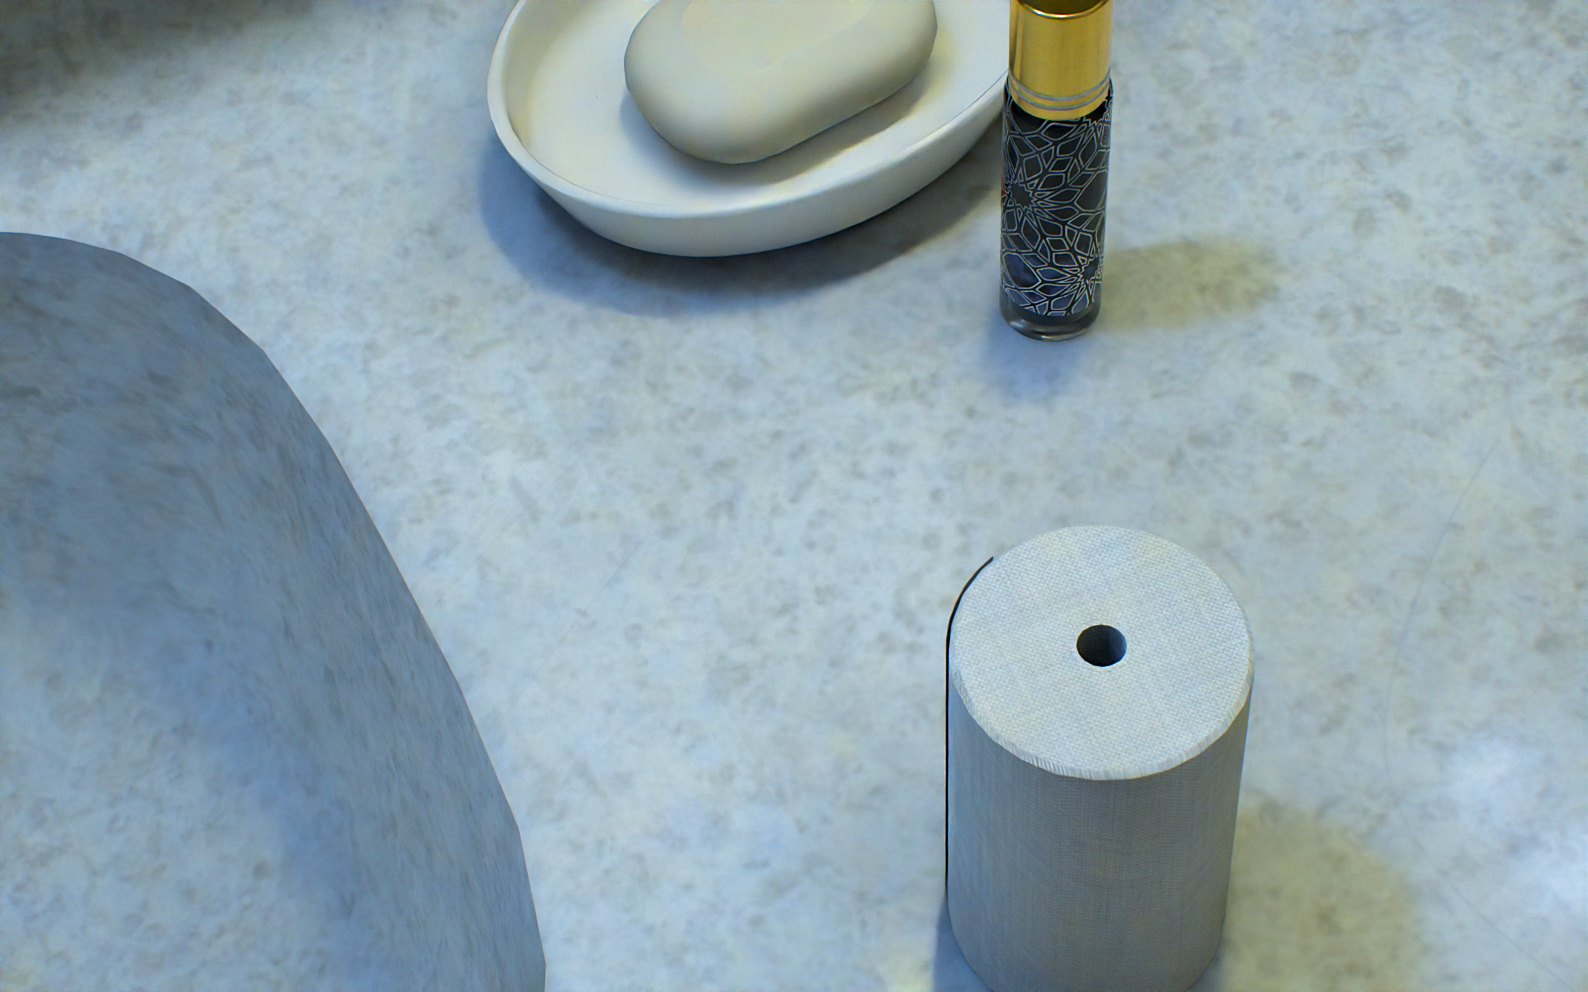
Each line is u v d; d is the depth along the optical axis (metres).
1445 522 0.676
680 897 0.635
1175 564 0.575
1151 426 0.692
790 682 0.661
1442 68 0.743
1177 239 0.719
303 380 0.709
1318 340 0.703
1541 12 0.751
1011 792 0.566
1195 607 0.570
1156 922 0.592
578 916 0.635
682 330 0.710
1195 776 0.560
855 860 0.638
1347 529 0.676
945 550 0.677
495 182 0.735
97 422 0.774
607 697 0.660
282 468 0.736
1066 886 0.580
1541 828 0.637
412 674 0.699
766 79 0.710
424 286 0.719
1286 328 0.705
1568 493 0.679
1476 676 0.656
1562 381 0.694
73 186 0.739
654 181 0.724
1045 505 0.682
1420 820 0.639
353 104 0.749
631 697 0.660
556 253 0.723
